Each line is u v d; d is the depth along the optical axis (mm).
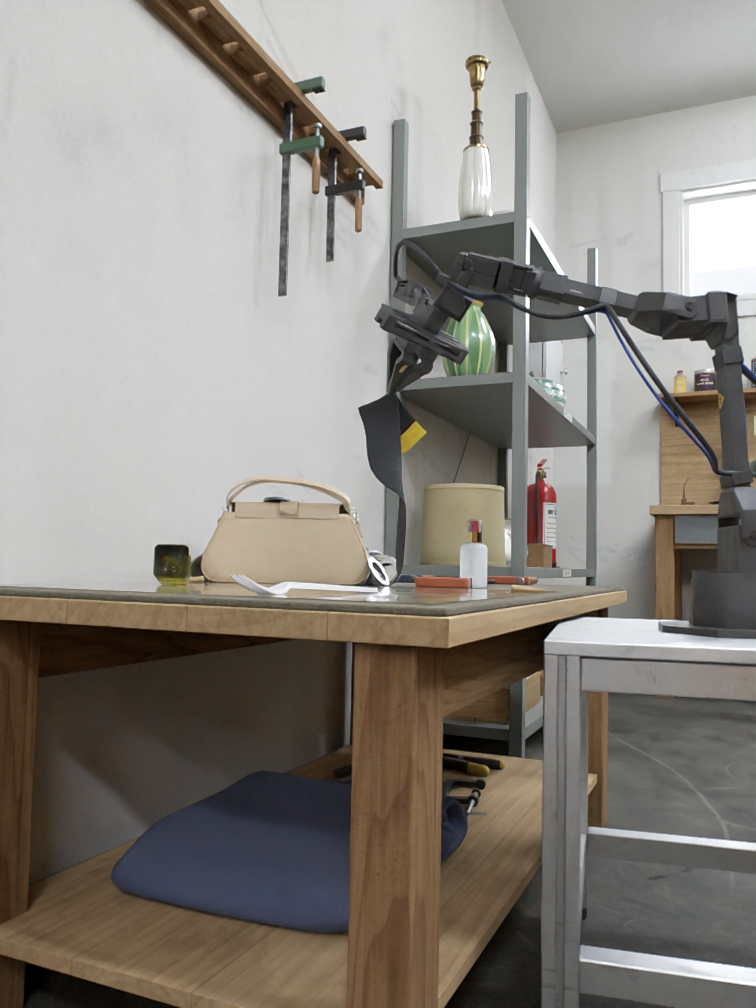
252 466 1679
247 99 1666
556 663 903
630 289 4355
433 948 782
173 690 1439
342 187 1911
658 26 3659
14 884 994
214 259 1562
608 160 4451
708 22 3624
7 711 987
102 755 1277
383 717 756
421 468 2576
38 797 1159
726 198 4271
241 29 1517
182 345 1470
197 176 1515
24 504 1141
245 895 994
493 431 2963
